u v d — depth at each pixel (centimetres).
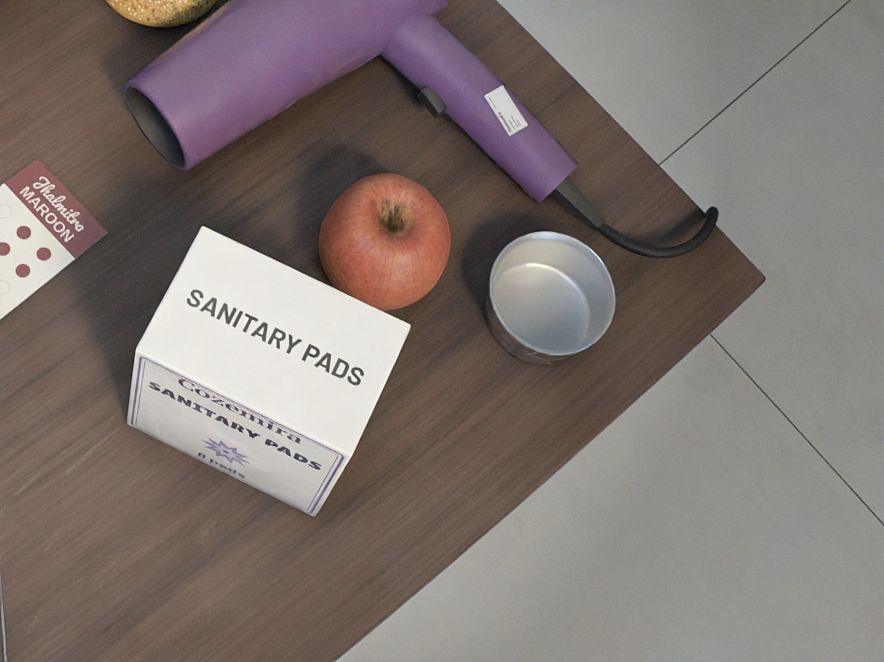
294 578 70.9
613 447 155.9
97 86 82.5
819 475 154.2
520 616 148.2
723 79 175.5
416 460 73.4
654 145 171.6
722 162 170.7
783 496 153.2
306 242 78.5
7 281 77.4
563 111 82.0
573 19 179.0
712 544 151.1
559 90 82.5
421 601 149.0
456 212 79.3
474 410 74.5
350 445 63.4
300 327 65.7
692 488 153.8
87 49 83.5
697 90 174.9
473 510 72.3
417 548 71.5
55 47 83.6
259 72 76.6
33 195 79.5
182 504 72.5
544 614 148.2
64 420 74.4
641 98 174.3
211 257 67.1
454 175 80.2
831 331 161.4
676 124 172.8
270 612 70.2
